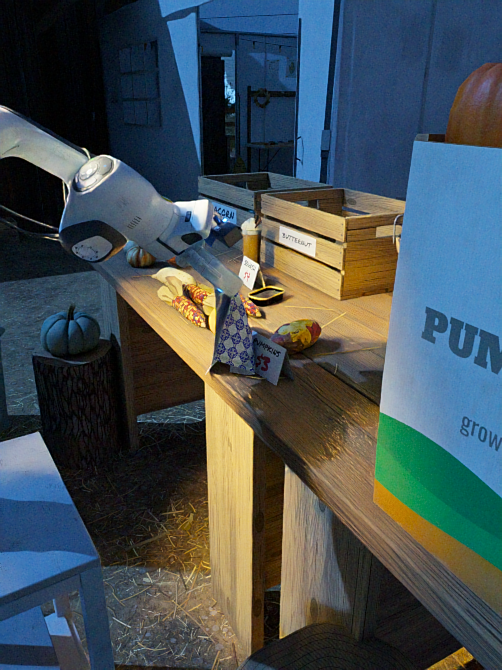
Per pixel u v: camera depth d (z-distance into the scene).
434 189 0.548
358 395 1.004
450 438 0.585
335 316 1.373
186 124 5.602
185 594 1.694
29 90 5.716
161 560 1.818
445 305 0.559
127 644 1.538
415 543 0.668
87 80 9.097
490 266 0.505
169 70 5.727
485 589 0.584
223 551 1.525
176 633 1.570
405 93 3.720
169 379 2.474
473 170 0.505
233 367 1.090
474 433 0.554
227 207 1.983
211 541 1.604
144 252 1.747
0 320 3.790
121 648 1.526
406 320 0.613
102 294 2.311
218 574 1.601
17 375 3.035
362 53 3.470
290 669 0.922
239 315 1.030
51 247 5.673
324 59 3.553
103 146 9.568
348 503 0.735
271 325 1.316
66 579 0.859
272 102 9.262
